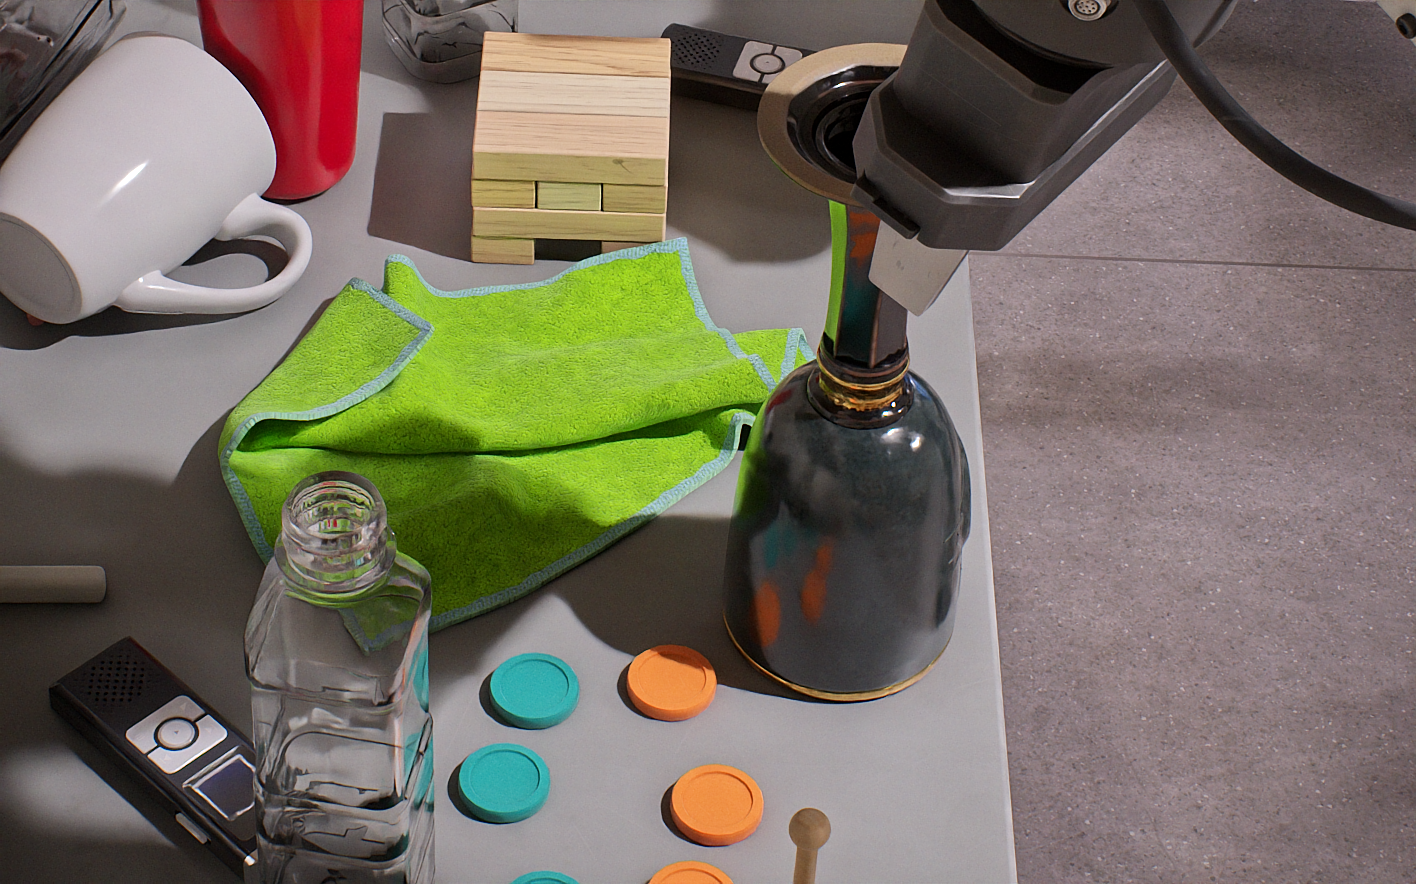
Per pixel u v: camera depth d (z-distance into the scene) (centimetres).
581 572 119.3
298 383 124.2
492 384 124.8
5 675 114.8
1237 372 259.5
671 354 126.1
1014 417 254.8
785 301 130.9
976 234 94.9
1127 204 274.8
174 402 125.4
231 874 108.5
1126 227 272.5
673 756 112.9
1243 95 286.6
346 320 126.5
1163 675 235.0
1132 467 251.0
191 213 126.7
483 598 117.8
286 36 127.7
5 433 123.9
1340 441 253.9
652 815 110.9
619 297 130.0
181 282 130.7
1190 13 89.3
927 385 112.0
